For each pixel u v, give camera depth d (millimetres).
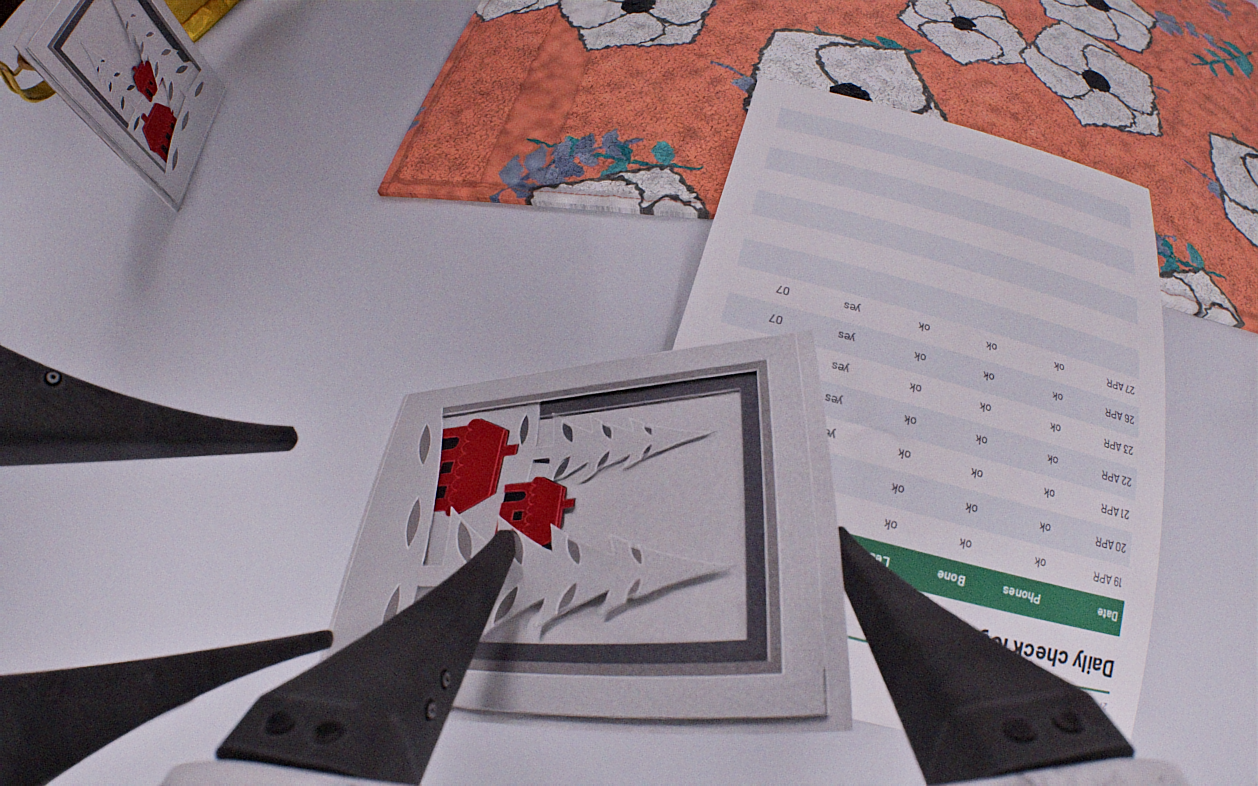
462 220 278
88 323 280
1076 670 188
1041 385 225
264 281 276
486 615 121
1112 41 300
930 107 281
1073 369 226
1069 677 187
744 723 114
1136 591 194
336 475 237
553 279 262
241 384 256
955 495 214
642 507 153
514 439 179
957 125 272
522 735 198
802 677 114
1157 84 285
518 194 275
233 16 377
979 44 298
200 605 221
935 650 87
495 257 268
